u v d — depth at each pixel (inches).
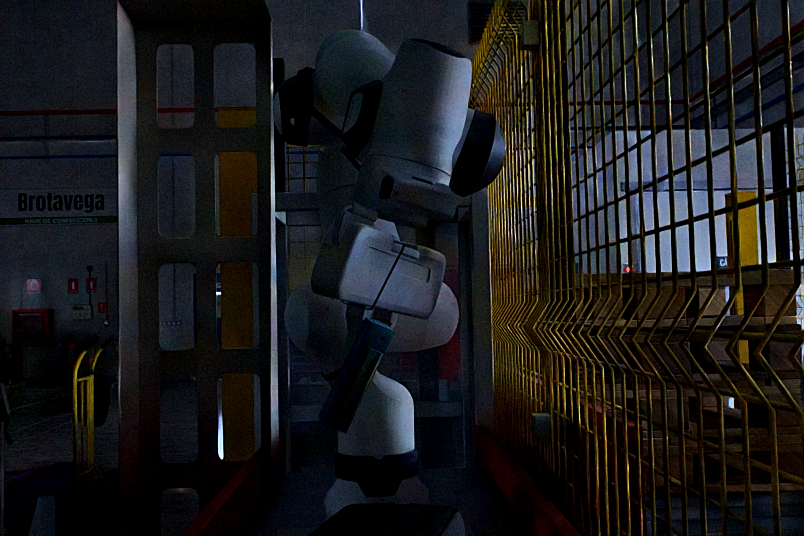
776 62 568.93
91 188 702.83
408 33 718.25
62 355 696.12
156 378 69.69
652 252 335.93
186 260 70.28
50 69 708.27
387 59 44.96
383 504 29.14
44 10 710.75
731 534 82.35
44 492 232.48
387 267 34.40
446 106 34.24
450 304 50.31
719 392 28.96
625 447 40.48
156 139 70.73
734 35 634.87
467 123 38.29
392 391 48.59
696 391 30.92
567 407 58.47
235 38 71.37
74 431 218.39
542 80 59.26
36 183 702.95
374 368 33.06
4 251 699.29
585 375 48.44
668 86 33.44
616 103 713.31
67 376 695.11
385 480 47.78
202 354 69.90
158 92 709.74
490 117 39.10
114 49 710.63
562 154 53.04
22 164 703.46
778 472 25.09
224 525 49.24
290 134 51.94
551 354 58.28
